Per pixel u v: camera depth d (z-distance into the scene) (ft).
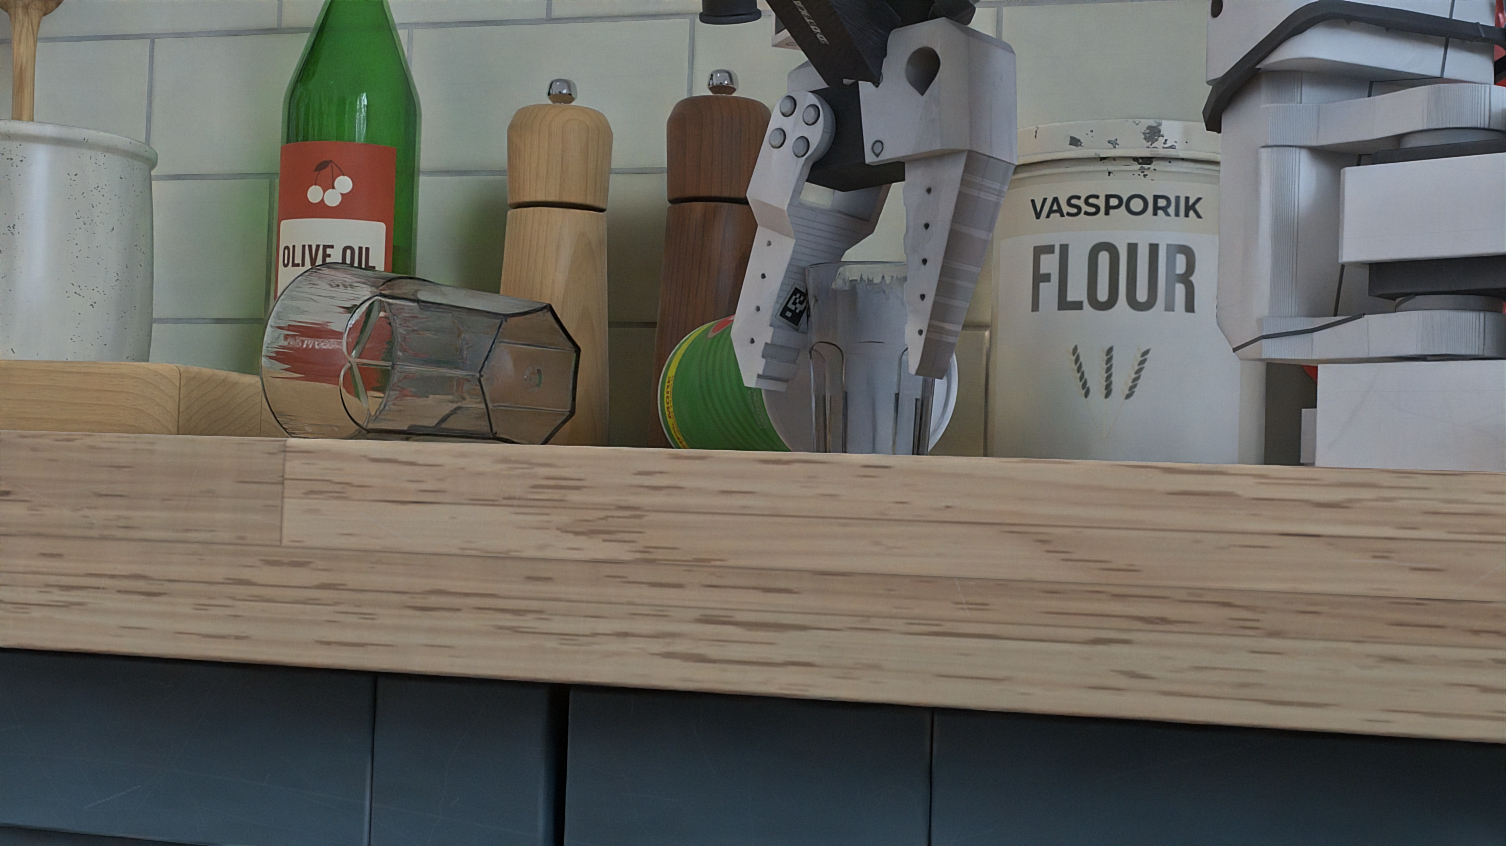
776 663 1.100
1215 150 2.585
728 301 2.878
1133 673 1.045
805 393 2.190
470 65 3.381
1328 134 1.369
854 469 1.092
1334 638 1.017
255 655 1.192
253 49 3.501
